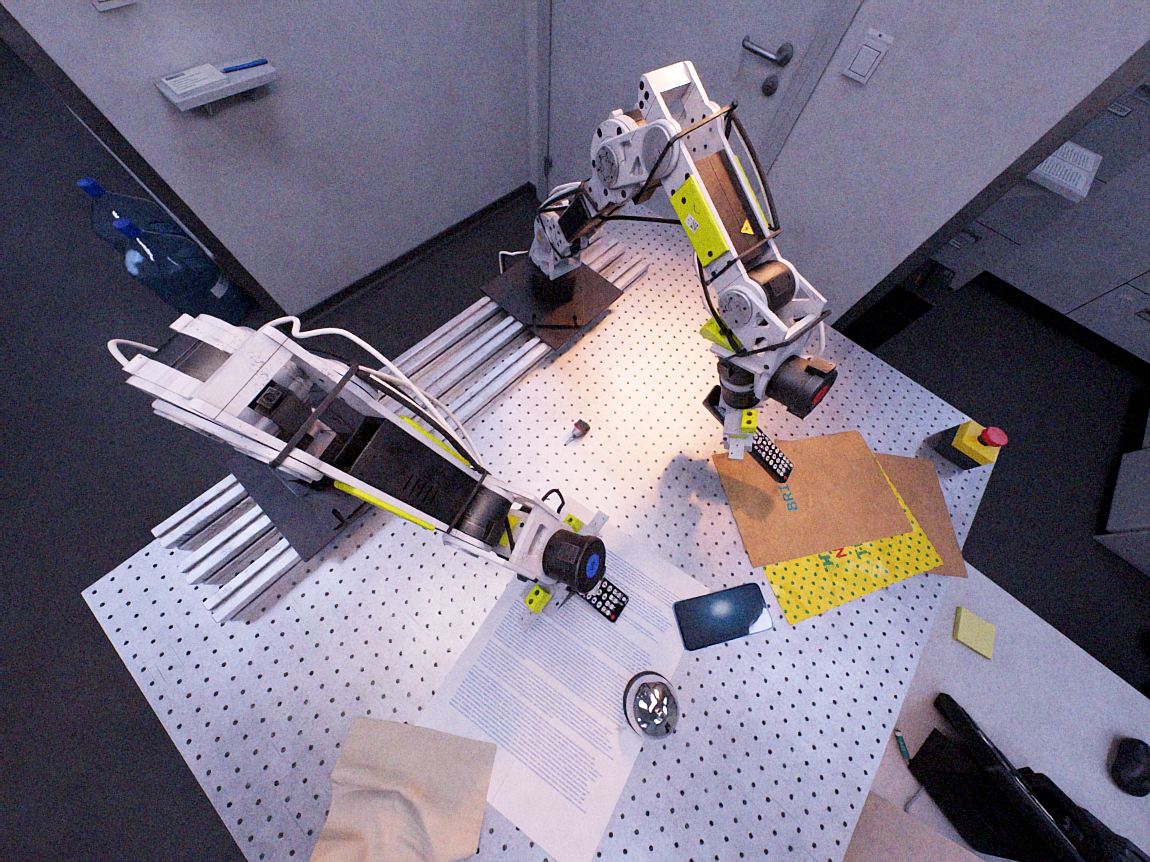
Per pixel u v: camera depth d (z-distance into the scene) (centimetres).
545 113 187.7
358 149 149.5
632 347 80.1
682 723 53.6
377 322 186.0
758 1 111.6
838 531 67.0
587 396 74.2
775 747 53.4
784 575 63.2
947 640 77.7
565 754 50.9
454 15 143.5
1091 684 76.6
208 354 23.9
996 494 176.9
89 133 223.4
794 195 138.5
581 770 50.4
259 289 156.3
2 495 139.7
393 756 49.0
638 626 58.2
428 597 57.3
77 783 110.2
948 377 203.9
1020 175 99.5
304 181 143.0
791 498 68.8
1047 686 75.7
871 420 77.8
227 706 50.5
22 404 154.2
